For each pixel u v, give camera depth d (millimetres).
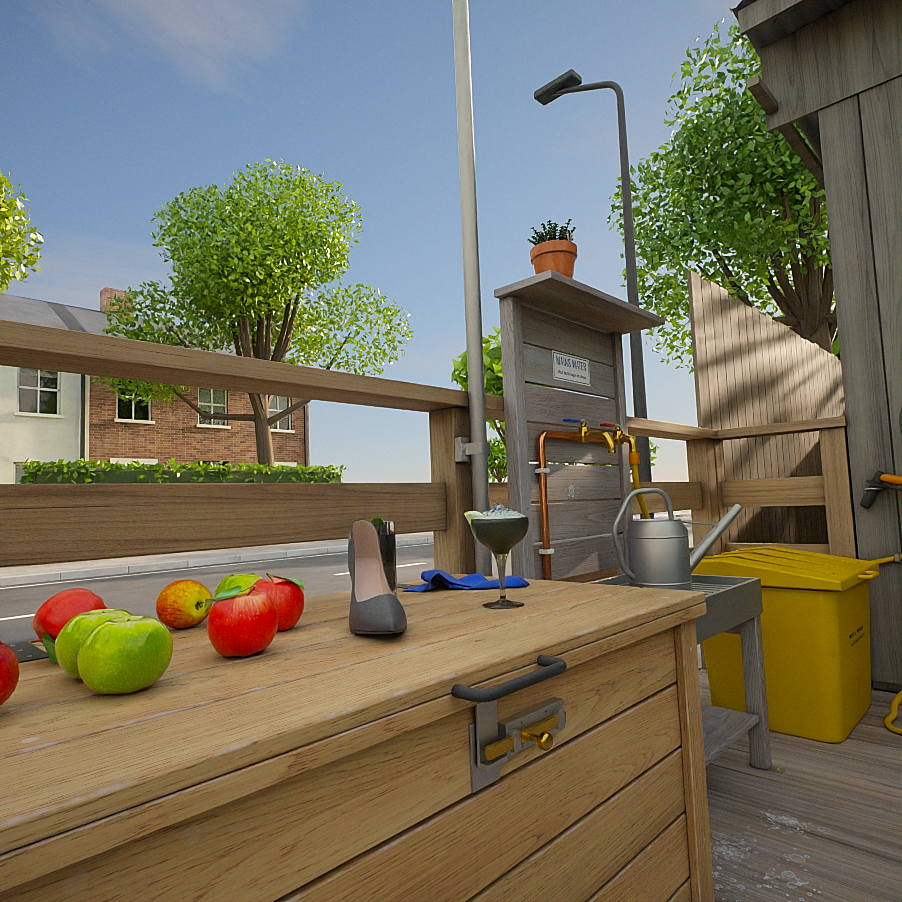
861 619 2048
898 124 2305
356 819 537
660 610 917
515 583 1169
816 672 1842
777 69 2602
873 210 2353
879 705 2131
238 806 463
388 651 700
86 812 367
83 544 950
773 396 3750
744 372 3406
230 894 453
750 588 1662
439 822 606
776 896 1149
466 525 1529
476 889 635
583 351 1902
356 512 1330
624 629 838
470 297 1533
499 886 660
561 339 1818
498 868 662
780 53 2595
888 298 2311
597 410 1933
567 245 1639
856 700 1961
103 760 419
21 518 895
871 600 2320
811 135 3207
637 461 1861
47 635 690
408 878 573
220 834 452
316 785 512
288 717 491
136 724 488
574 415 1834
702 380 2962
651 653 948
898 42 2305
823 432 2449
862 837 1332
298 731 471
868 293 2356
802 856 1272
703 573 2055
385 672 612
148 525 1021
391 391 1361
